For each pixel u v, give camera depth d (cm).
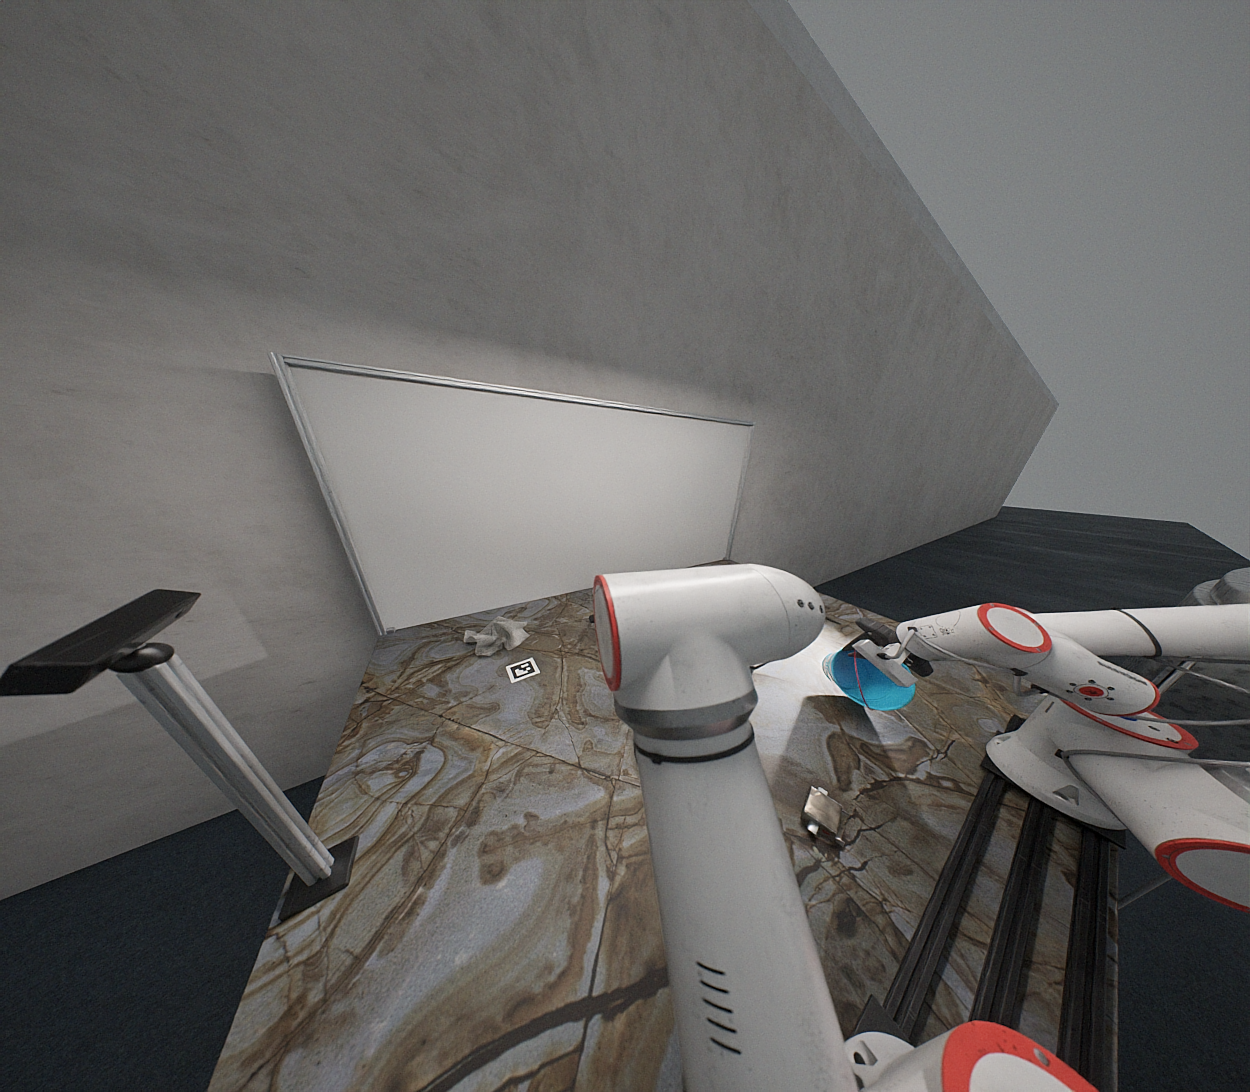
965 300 235.7
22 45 44.4
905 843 43.0
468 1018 28.7
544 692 68.8
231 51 52.5
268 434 70.7
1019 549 440.4
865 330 180.4
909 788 50.4
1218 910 79.2
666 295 108.8
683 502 135.4
